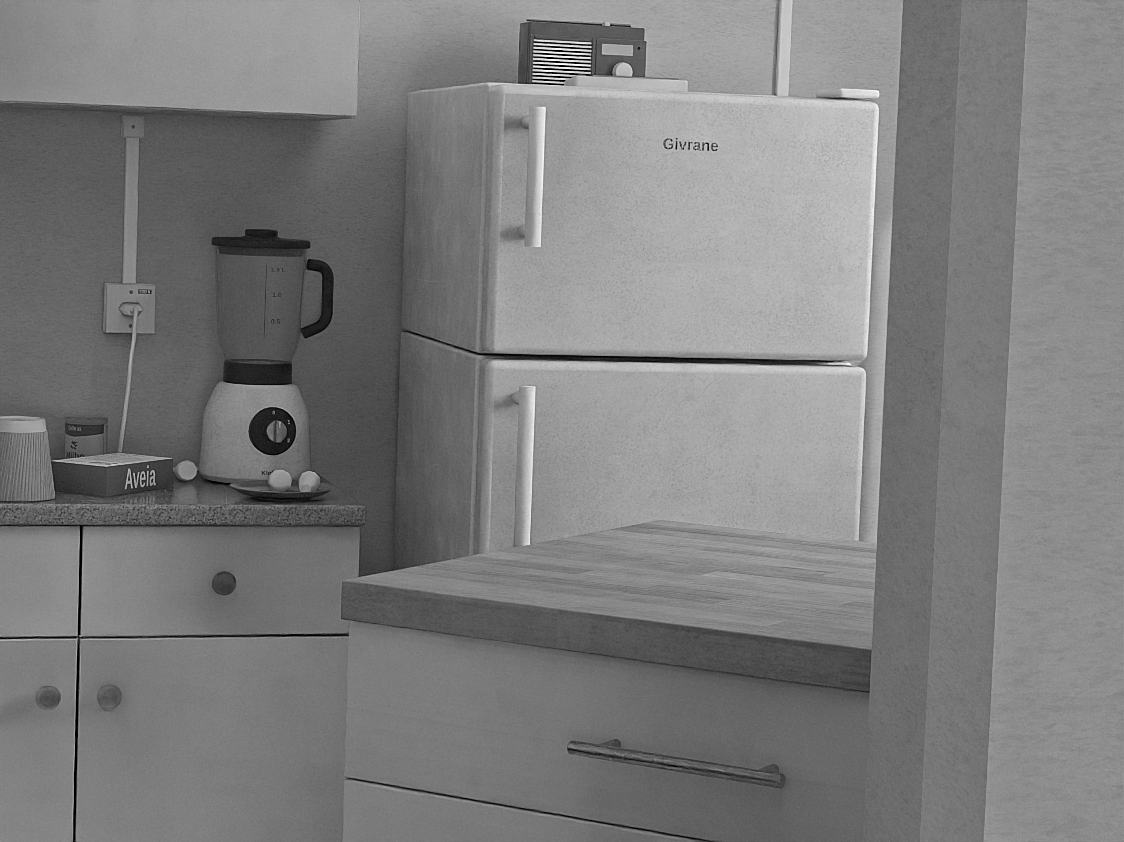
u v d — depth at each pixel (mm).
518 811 2502
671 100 3638
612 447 3664
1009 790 1241
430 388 3959
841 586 2655
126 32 3796
